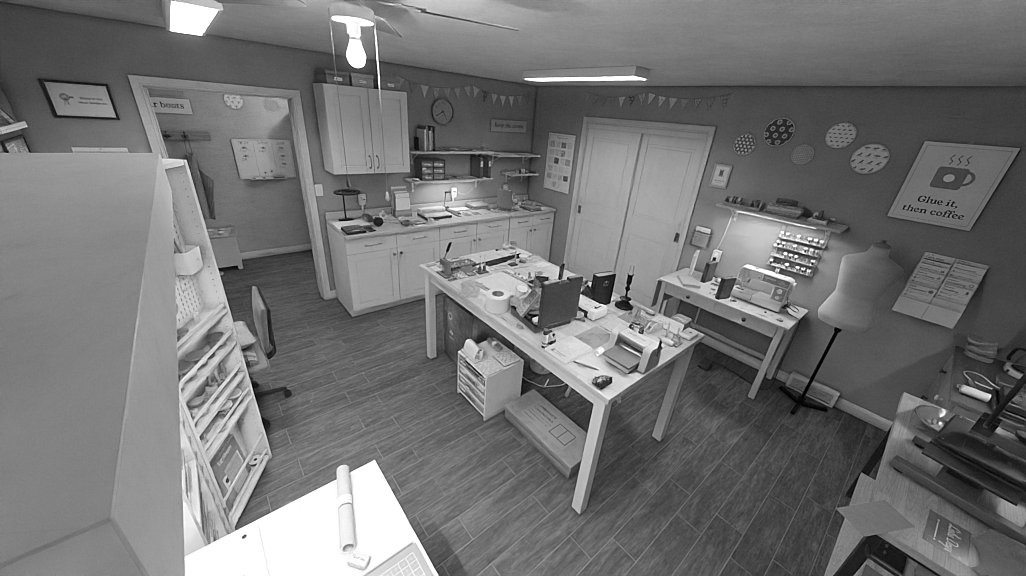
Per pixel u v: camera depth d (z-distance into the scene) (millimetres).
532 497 2184
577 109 4511
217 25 2389
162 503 186
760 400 3146
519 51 2397
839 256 2916
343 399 2782
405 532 1231
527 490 2223
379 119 3524
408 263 3971
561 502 2170
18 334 218
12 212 406
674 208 3918
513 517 2067
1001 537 1280
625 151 4163
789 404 3128
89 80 2528
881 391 2900
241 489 1988
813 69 2157
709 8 1243
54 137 2521
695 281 3453
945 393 2172
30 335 218
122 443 158
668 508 2188
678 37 1673
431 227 3952
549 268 3113
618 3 1272
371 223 3847
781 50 1754
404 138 3735
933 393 2443
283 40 2799
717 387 3261
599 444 1903
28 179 537
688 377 3360
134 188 537
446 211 4538
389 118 3579
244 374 1926
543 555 1900
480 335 2955
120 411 173
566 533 2010
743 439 2729
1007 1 983
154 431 207
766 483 2398
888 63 1835
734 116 3257
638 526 2076
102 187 529
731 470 2469
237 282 4352
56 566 125
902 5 1073
